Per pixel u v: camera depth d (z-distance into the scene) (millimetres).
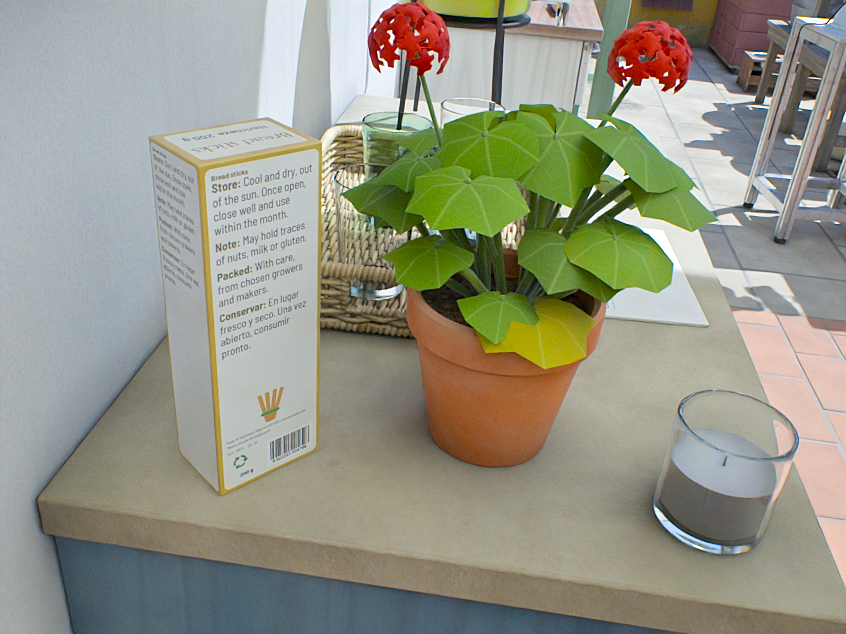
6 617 453
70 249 470
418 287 405
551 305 420
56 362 471
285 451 493
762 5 5269
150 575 494
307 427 497
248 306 426
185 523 455
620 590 436
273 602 491
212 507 464
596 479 509
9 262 413
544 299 425
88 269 494
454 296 503
